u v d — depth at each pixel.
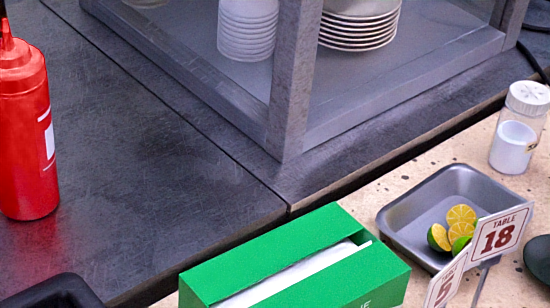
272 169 1.073
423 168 1.117
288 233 0.920
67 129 1.115
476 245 0.802
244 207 1.020
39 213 0.983
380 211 1.002
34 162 0.936
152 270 0.940
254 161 1.083
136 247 0.964
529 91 1.057
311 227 0.928
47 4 1.342
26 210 0.974
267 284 0.891
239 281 0.866
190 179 1.053
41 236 0.971
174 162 1.075
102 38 1.277
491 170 1.120
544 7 1.398
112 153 1.083
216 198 1.029
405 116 1.165
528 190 1.093
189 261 0.962
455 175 1.069
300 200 1.033
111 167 1.063
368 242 0.911
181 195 1.031
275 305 0.845
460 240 0.978
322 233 0.922
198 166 1.071
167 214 1.006
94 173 1.054
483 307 0.946
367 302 0.874
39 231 0.977
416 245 1.011
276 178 1.060
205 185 1.046
